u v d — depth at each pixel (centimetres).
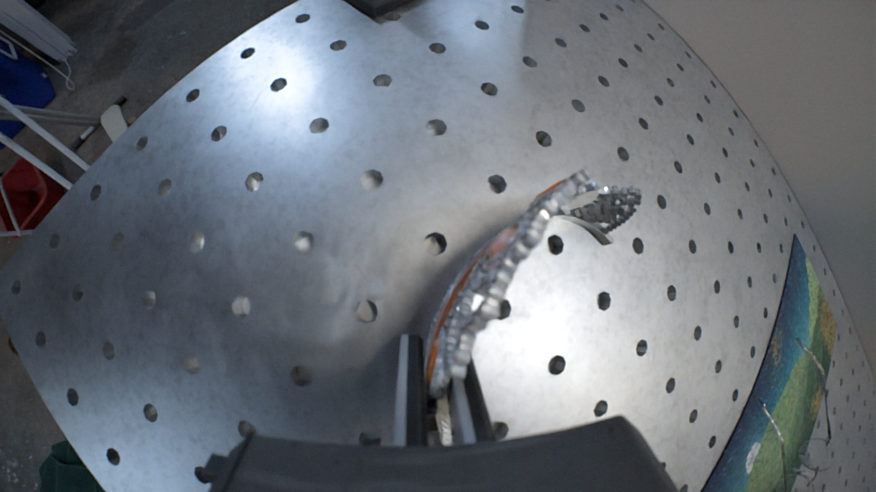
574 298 16.3
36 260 10.7
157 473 10.4
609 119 19.4
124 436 10.3
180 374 11.9
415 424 6.9
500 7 20.0
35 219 61.6
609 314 16.5
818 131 18.8
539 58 19.4
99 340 11.1
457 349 7.2
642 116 20.3
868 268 20.3
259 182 15.8
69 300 10.9
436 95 17.2
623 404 15.7
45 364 9.8
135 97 86.1
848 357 23.1
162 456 10.7
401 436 6.5
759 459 16.8
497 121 17.5
